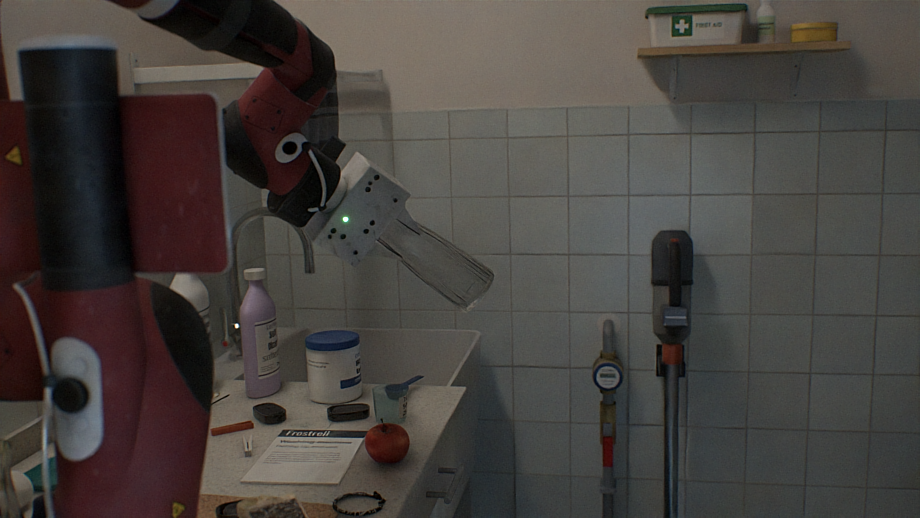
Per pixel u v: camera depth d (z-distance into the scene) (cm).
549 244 226.7
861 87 206.8
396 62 225.8
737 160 214.7
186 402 83.2
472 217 229.1
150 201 79.4
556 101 220.3
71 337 77.0
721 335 222.8
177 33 94.0
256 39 100.5
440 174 228.7
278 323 244.3
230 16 94.8
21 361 85.2
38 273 84.6
